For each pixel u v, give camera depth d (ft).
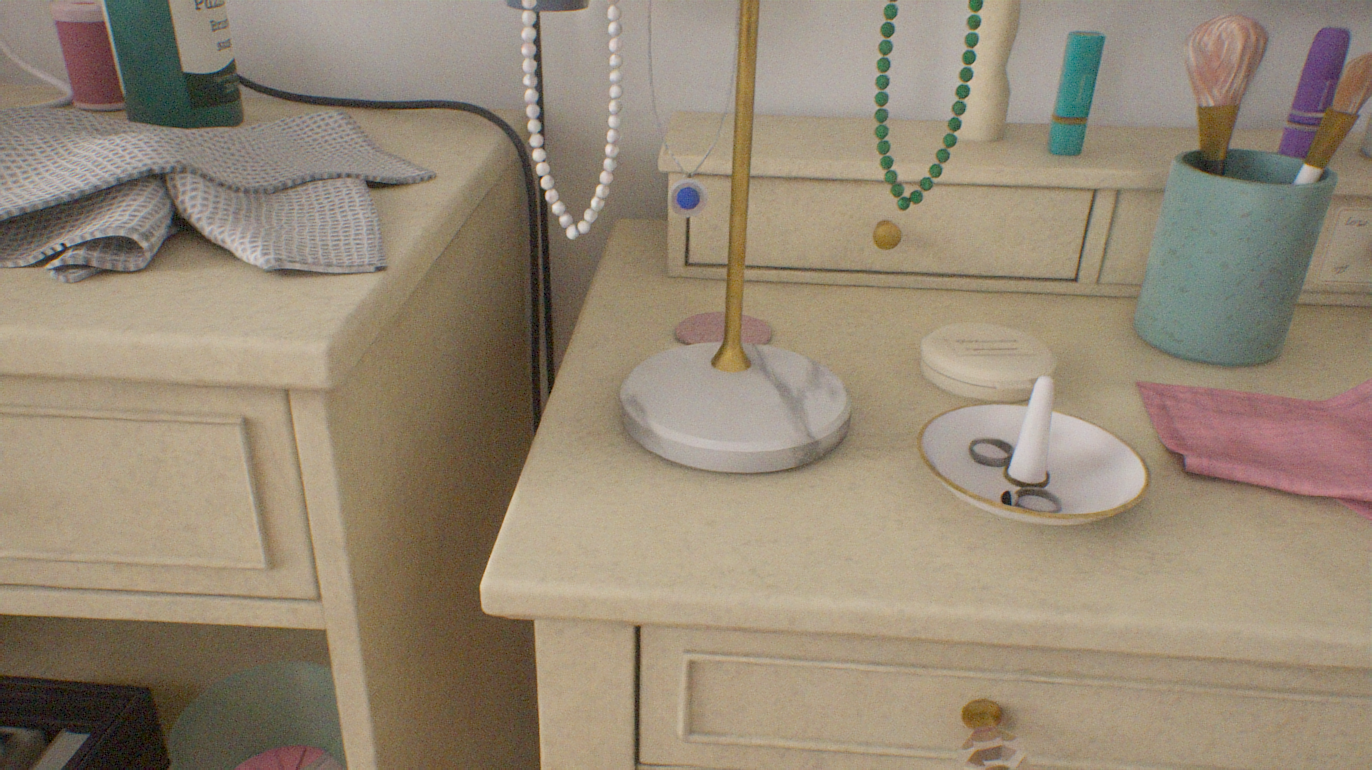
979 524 1.501
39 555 1.591
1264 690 1.432
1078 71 2.150
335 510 1.530
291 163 1.944
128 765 2.346
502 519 2.656
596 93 2.619
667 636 1.459
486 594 1.362
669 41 2.553
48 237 1.607
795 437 1.596
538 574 1.373
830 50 2.542
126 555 1.591
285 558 1.583
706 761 1.561
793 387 1.743
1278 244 1.864
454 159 2.152
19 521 1.577
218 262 1.605
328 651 2.864
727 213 2.247
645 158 2.686
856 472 1.617
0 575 1.626
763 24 2.523
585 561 1.400
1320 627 1.325
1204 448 1.693
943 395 1.854
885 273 2.301
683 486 1.569
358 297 1.500
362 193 1.824
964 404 1.826
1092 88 2.167
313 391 1.442
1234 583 1.398
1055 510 1.480
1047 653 1.434
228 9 2.581
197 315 1.429
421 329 1.875
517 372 2.753
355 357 1.437
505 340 2.585
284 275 1.566
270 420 1.474
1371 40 2.471
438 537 2.058
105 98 2.391
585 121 2.652
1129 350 2.041
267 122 2.191
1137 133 2.420
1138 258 2.246
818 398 1.710
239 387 1.453
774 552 1.428
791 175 2.174
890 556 1.428
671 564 1.399
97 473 1.531
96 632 2.915
